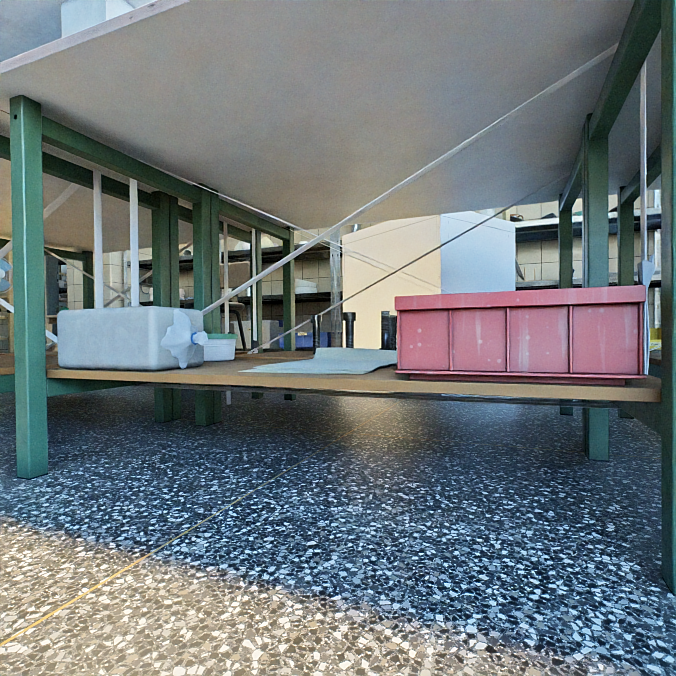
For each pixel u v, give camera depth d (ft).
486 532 1.986
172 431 4.192
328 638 1.300
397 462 3.094
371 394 2.887
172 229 4.731
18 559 1.785
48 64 2.452
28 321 2.780
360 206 5.204
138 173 3.621
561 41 2.303
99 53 2.362
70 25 12.510
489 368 1.882
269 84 2.668
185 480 2.750
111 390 7.537
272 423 4.529
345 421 4.596
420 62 2.468
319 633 1.322
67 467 3.054
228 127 3.210
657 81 2.678
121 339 2.717
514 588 1.546
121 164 3.462
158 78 2.595
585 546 1.846
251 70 2.526
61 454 3.398
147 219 5.680
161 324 2.686
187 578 1.631
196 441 3.779
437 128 3.258
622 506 2.268
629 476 2.741
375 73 2.567
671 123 1.476
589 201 3.065
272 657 1.225
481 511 2.222
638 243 8.903
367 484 2.642
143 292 13.041
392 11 2.077
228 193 4.685
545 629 1.330
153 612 1.431
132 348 2.687
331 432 4.078
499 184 4.489
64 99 2.812
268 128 3.232
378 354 3.332
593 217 3.056
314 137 3.385
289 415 4.978
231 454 3.349
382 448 3.482
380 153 3.695
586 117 3.096
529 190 4.686
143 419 4.824
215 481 2.725
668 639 1.281
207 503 2.366
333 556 1.783
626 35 2.066
